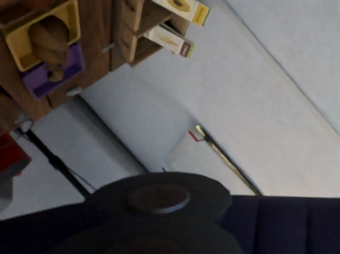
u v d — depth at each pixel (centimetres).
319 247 6.0
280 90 108.6
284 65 100.2
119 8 85.7
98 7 81.6
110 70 117.2
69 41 79.7
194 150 186.4
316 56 90.1
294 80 101.3
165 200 6.3
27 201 268.2
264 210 6.3
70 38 80.0
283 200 6.7
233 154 162.6
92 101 274.8
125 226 5.6
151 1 91.5
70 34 80.0
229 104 137.1
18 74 81.2
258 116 128.1
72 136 285.4
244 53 109.0
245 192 176.0
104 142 292.0
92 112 289.1
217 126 155.5
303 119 110.0
